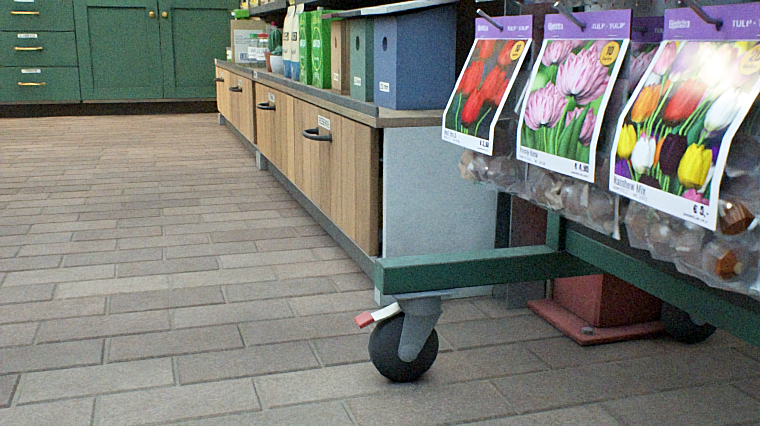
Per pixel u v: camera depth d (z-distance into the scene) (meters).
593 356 1.138
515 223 1.299
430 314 1.016
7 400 0.989
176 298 1.381
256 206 2.138
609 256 0.963
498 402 0.993
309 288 1.439
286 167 2.133
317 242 1.765
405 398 1.002
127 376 1.062
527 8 1.216
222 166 2.792
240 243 1.750
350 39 1.643
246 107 2.910
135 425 0.930
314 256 1.660
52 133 3.712
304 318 1.288
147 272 1.531
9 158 2.949
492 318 1.293
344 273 1.534
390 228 1.313
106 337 1.206
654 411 0.970
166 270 1.545
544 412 0.967
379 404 0.985
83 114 4.551
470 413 0.963
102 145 3.320
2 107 4.411
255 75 2.589
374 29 1.459
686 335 1.172
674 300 0.847
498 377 1.071
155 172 2.664
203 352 1.150
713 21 0.547
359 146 1.375
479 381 1.060
